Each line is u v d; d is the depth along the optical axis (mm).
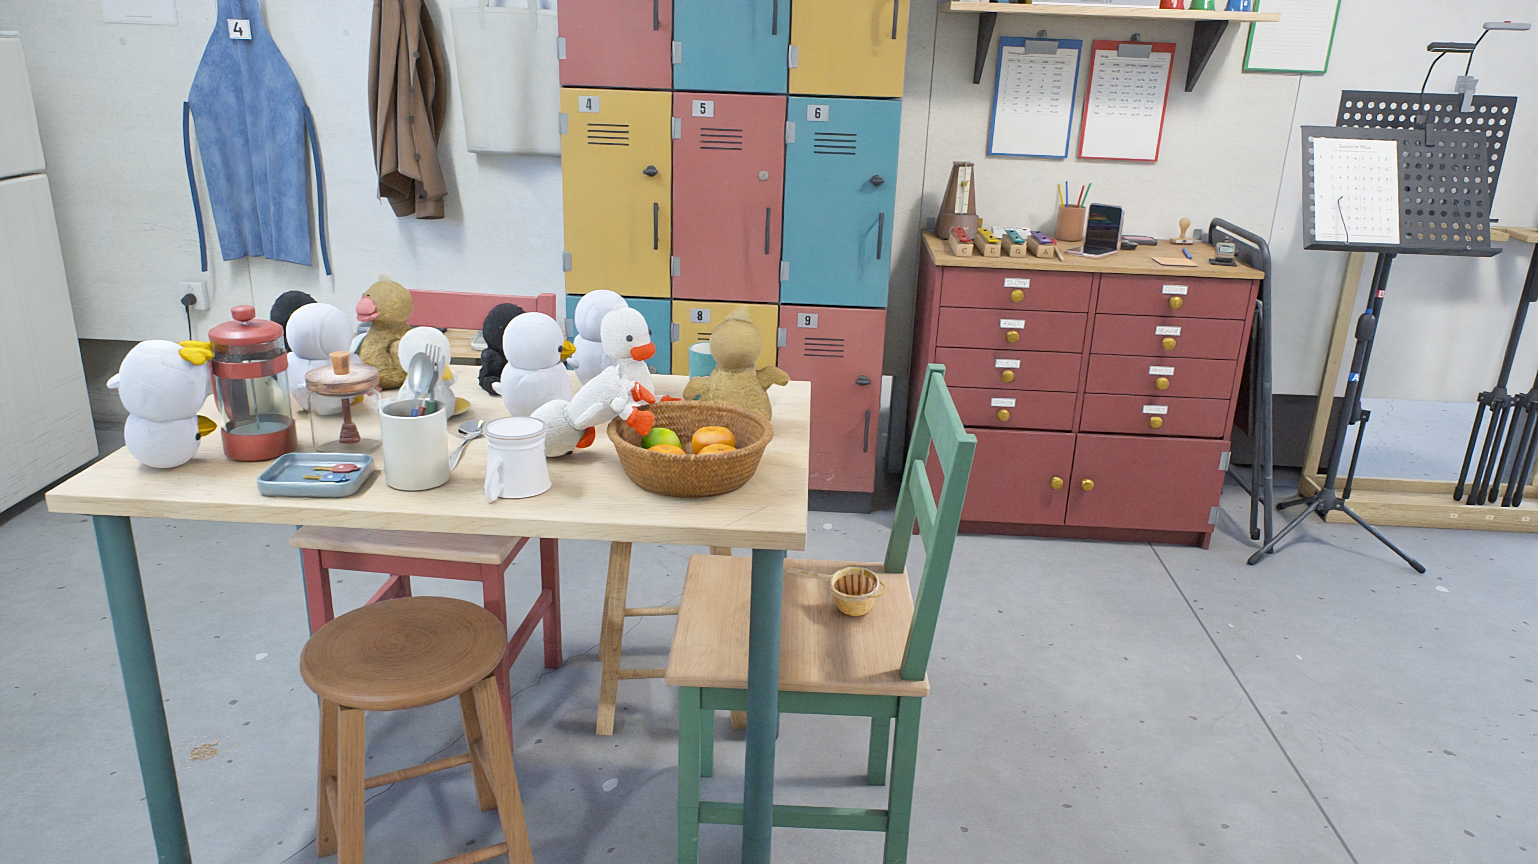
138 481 1484
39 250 3074
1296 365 3386
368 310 1839
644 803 2017
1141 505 3062
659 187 2942
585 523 1416
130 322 3512
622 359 1792
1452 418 4329
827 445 3171
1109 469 3030
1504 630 2739
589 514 1434
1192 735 2276
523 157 3278
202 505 1433
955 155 3219
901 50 2796
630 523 1414
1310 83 3108
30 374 3062
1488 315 3307
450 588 2755
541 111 3165
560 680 2386
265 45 3132
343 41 3189
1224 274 2841
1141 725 2303
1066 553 3065
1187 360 2934
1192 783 2127
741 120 2873
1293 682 2480
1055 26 3088
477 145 3212
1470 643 2672
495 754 1664
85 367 3705
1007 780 2116
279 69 3165
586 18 2805
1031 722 2299
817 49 2805
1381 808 2076
